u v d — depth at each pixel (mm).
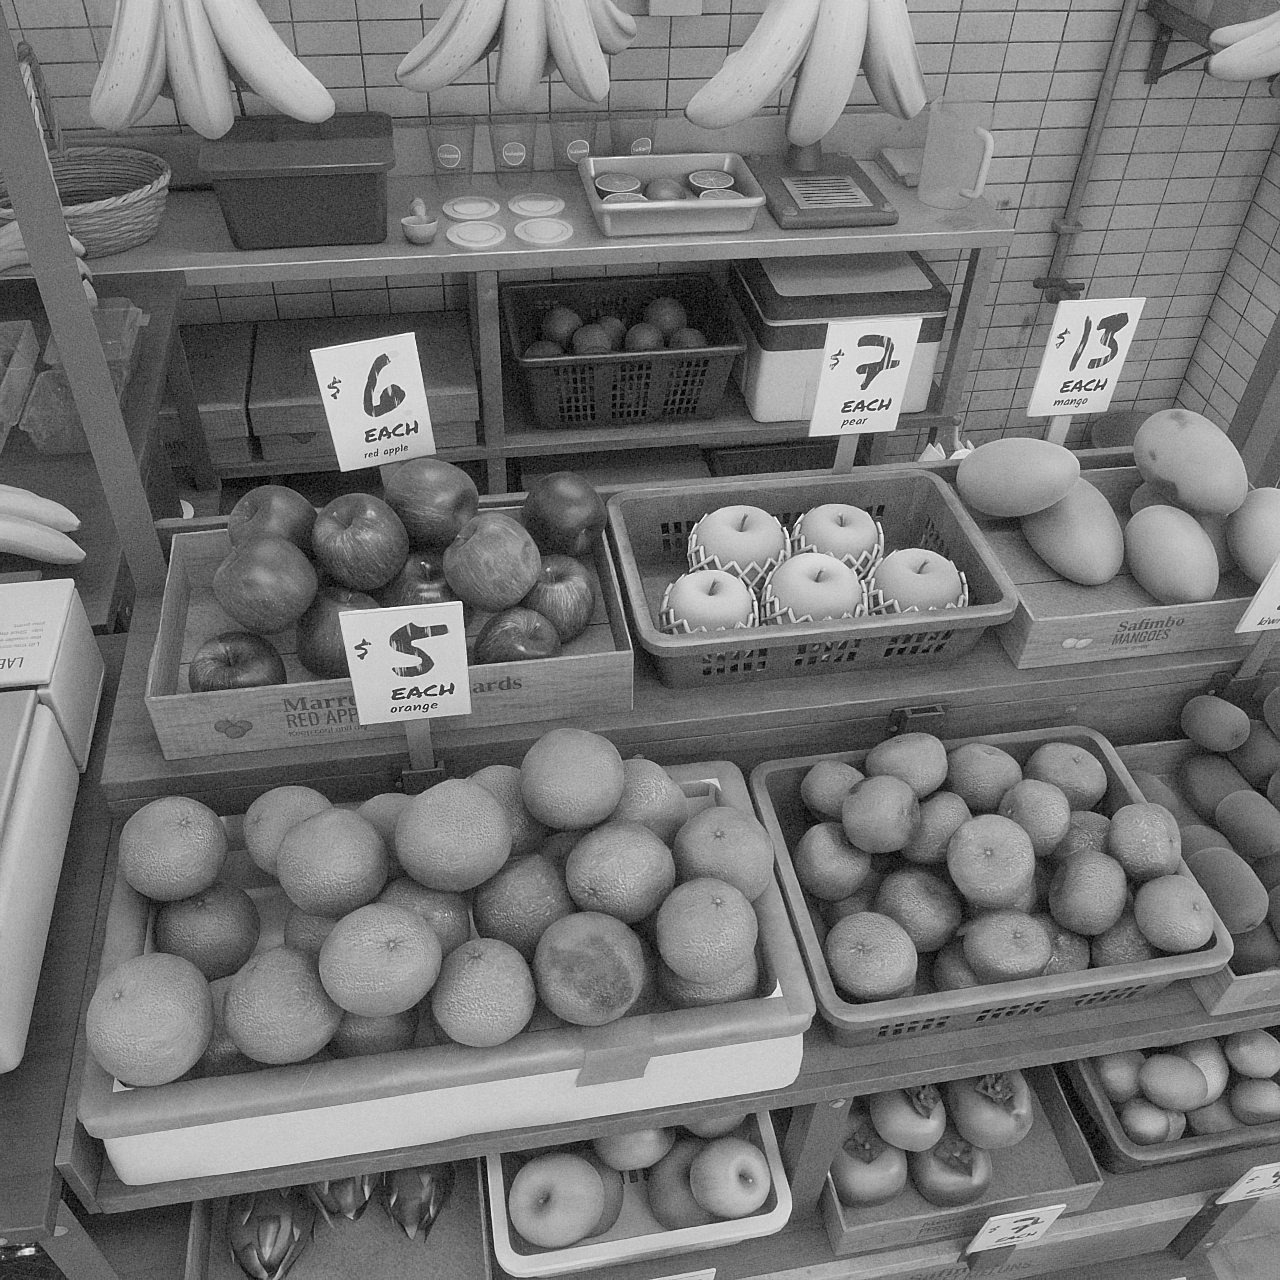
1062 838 941
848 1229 1052
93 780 1014
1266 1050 1112
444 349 2071
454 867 805
